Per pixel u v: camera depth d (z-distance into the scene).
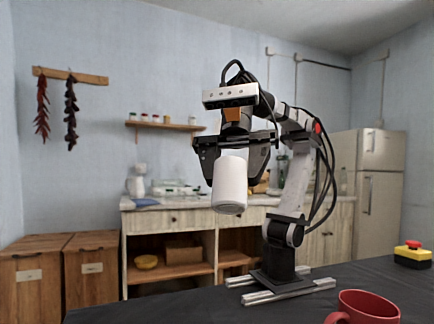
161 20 1.916
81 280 1.411
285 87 2.372
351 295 0.406
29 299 1.326
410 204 2.126
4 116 1.464
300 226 0.570
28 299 1.324
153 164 1.969
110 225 1.881
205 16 2.011
